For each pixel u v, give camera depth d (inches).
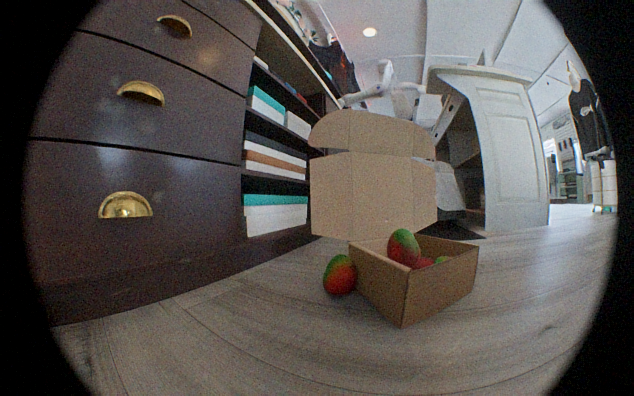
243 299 13.11
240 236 16.49
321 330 9.58
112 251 5.62
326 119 15.46
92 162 4.41
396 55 74.64
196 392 3.43
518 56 34.72
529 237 18.52
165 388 2.80
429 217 19.13
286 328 9.73
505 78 24.15
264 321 10.33
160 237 9.12
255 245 22.07
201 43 10.03
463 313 8.37
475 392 2.43
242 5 12.67
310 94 40.24
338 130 16.05
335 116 15.59
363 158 17.23
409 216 18.50
